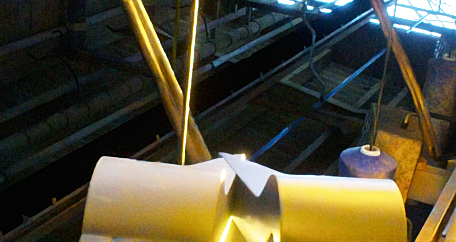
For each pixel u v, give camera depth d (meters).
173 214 0.116
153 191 0.117
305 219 0.117
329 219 0.117
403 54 1.502
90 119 5.424
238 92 3.715
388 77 7.261
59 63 6.322
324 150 5.788
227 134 5.718
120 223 0.116
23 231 2.565
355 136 6.342
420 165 1.648
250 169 0.168
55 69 6.180
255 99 4.101
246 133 5.934
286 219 0.117
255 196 0.138
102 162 0.121
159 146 3.334
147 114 3.177
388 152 1.593
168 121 3.172
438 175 1.631
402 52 1.502
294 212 0.117
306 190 0.120
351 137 6.234
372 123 1.663
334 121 3.942
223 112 3.756
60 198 2.574
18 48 4.149
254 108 6.078
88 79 4.501
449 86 2.100
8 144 3.772
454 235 0.939
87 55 4.490
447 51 2.261
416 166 1.606
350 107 5.994
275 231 0.120
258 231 0.134
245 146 5.777
